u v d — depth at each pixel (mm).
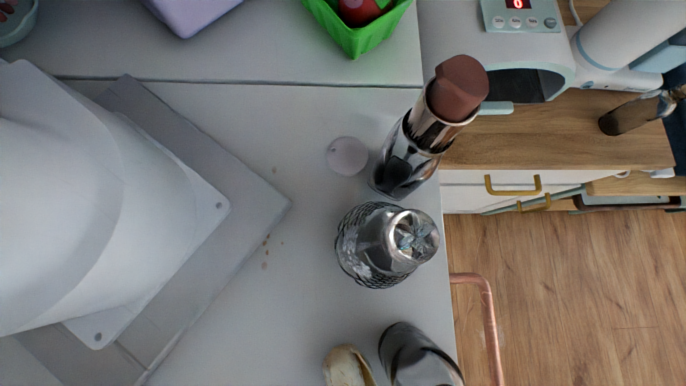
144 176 145
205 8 232
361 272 157
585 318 964
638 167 402
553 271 997
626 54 353
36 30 244
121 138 142
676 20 302
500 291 965
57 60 239
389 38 271
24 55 238
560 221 1046
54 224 117
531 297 968
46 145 122
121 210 126
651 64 384
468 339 919
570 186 548
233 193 207
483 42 319
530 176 483
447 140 128
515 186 538
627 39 337
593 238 1039
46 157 117
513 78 412
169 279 189
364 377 194
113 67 241
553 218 1047
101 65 241
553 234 1031
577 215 1057
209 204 198
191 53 250
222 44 255
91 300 134
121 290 150
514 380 898
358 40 225
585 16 457
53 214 116
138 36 251
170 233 166
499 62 313
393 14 222
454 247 991
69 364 173
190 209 188
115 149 133
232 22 262
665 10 299
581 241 1033
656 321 981
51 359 173
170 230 166
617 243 1042
